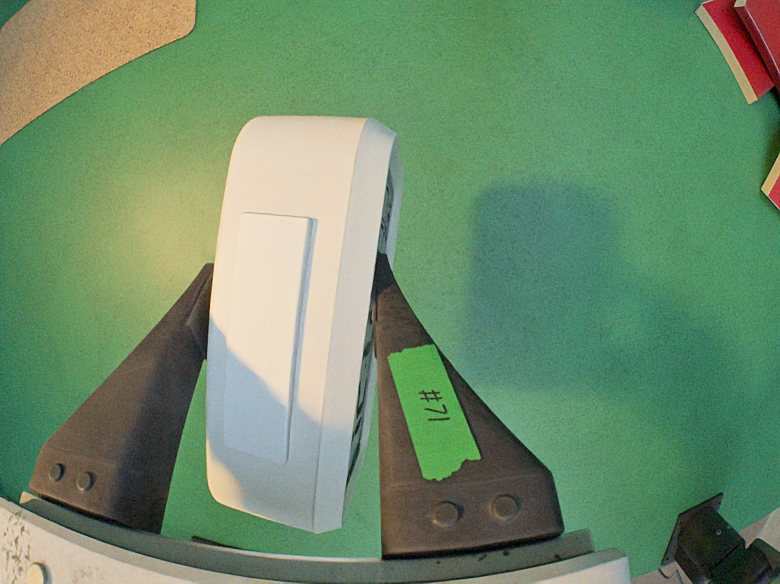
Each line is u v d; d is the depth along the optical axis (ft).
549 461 0.976
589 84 0.823
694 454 0.955
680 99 0.802
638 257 0.881
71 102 0.895
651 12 0.761
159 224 0.937
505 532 0.172
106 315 0.987
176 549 0.176
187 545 0.179
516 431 0.966
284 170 0.311
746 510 0.989
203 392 0.999
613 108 0.828
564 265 0.897
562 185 0.869
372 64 0.851
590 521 1.005
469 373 0.949
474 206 0.890
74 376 1.031
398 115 0.868
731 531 0.776
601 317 0.910
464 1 0.809
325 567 0.176
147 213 0.934
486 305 0.922
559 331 0.921
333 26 0.839
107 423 0.222
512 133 0.859
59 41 0.851
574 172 0.862
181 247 0.942
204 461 1.036
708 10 0.684
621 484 0.980
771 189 0.754
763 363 0.894
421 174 0.886
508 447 0.212
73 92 0.881
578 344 0.923
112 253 0.957
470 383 0.952
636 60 0.797
